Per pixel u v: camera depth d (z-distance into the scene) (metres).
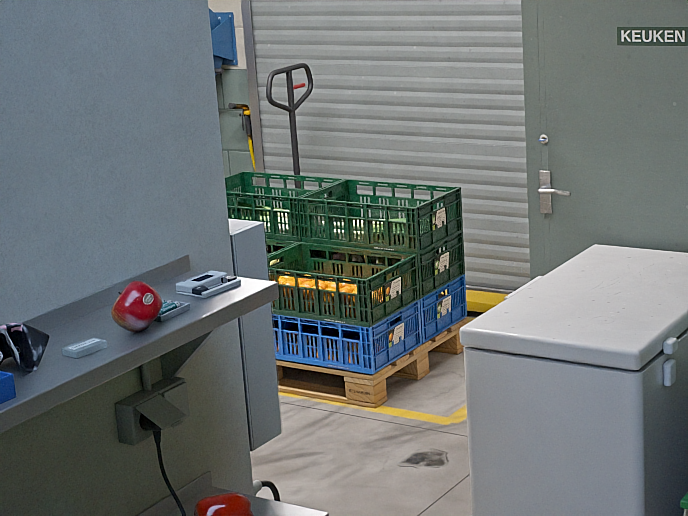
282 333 5.922
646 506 3.853
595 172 4.720
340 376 6.141
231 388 2.673
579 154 4.735
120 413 2.398
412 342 5.967
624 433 3.788
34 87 2.180
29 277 2.208
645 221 4.668
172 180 2.474
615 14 4.537
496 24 6.618
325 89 7.244
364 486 5.040
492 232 6.898
